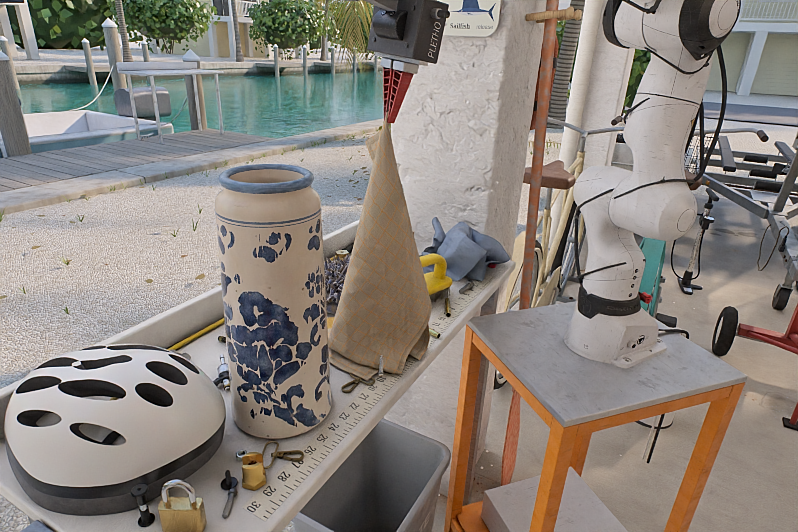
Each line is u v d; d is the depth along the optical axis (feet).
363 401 2.431
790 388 7.637
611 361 3.473
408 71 2.156
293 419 2.144
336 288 3.210
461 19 3.690
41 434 1.753
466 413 4.271
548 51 3.936
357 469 4.685
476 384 4.174
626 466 6.065
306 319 2.012
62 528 1.751
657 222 2.924
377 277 2.488
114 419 1.753
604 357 3.482
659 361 3.534
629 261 3.266
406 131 4.279
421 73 4.036
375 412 2.365
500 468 5.960
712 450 3.650
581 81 9.857
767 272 11.767
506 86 3.826
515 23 3.664
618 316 3.400
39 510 1.813
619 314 3.380
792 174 10.514
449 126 4.082
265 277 1.869
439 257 3.342
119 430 1.751
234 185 1.778
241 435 2.194
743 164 16.125
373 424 2.348
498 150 4.015
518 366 3.412
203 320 2.952
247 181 2.028
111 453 1.745
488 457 6.112
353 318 2.563
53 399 1.790
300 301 1.963
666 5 2.598
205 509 1.844
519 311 4.128
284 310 1.939
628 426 6.718
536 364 3.442
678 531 3.981
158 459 1.797
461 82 3.907
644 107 2.986
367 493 4.924
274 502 1.882
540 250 7.210
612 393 3.181
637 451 6.301
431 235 4.505
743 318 9.637
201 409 1.897
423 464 4.513
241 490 1.927
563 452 3.041
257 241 1.814
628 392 3.197
